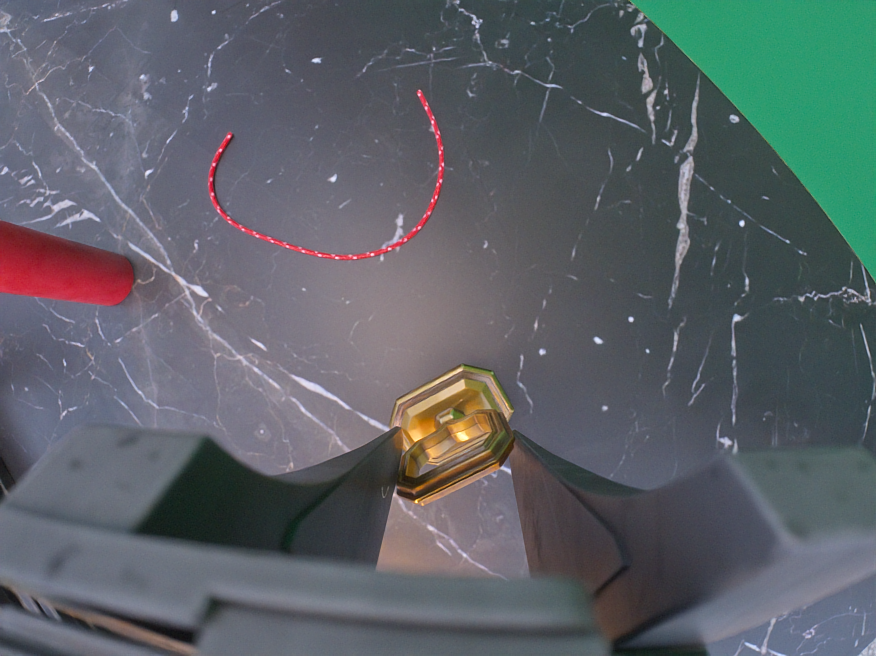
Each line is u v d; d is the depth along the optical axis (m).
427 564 0.262
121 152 0.296
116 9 0.308
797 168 0.260
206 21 0.300
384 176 0.282
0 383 0.289
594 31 0.282
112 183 0.294
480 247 0.275
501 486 0.263
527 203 0.275
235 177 0.288
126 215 0.291
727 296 0.263
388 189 0.281
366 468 0.090
